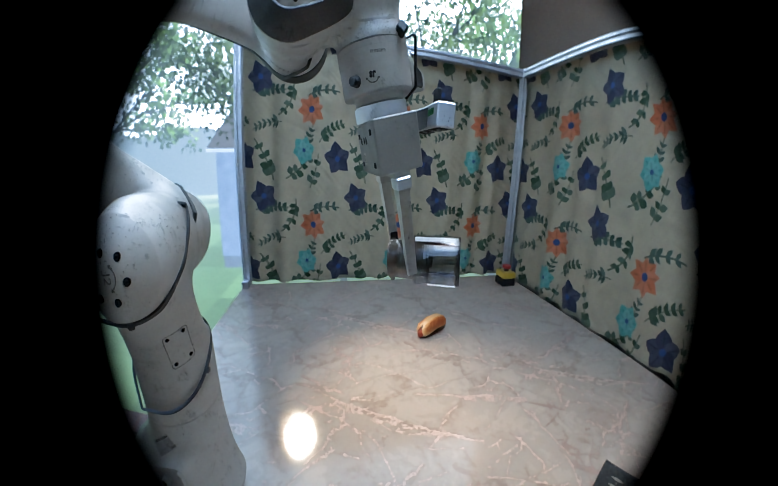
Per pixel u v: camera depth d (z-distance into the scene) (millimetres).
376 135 285
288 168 1088
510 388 640
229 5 303
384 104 304
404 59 299
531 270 1260
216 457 349
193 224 315
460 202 1305
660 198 657
